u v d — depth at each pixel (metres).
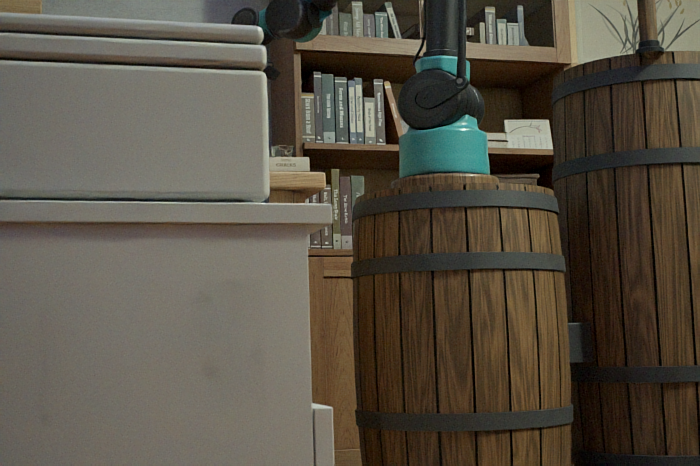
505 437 1.736
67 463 0.929
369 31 3.144
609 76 1.970
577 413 2.004
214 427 0.967
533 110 3.444
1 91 0.962
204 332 0.974
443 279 1.761
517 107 3.525
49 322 0.938
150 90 0.998
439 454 1.739
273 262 1.000
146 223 0.970
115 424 0.944
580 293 1.988
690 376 1.867
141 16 3.232
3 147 0.957
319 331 2.917
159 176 0.990
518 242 1.788
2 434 0.917
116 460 0.940
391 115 3.115
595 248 1.961
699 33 3.759
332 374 2.921
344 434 2.910
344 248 3.024
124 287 0.960
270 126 3.302
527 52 3.193
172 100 1.002
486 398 1.735
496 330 1.750
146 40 1.004
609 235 1.942
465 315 1.748
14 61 0.970
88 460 0.934
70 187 0.968
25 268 0.938
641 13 1.952
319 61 3.123
